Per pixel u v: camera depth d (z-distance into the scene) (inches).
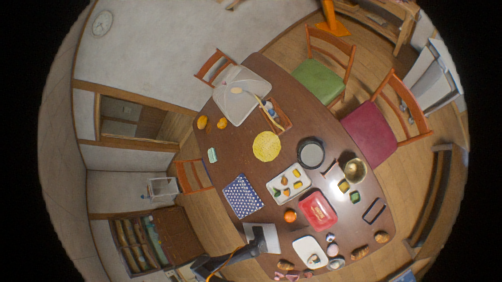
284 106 24.99
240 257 17.12
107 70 22.18
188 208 92.43
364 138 23.38
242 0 31.69
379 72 30.39
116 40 15.88
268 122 25.37
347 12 27.54
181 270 47.65
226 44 51.87
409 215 16.45
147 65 37.27
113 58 20.93
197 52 48.05
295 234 20.60
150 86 46.79
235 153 30.61
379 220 11.87
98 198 39.11
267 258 22.68
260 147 27.03
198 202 84.19
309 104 22.19
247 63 31.84
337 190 17.95
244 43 55.75
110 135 49.76
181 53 43.74
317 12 45.04
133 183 79.42
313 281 33.68
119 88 34.00
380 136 20.73
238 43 54.29
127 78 34.09
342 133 18.53
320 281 31.66
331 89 28.86
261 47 62.46
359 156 16.47
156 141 86.33
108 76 24.63
